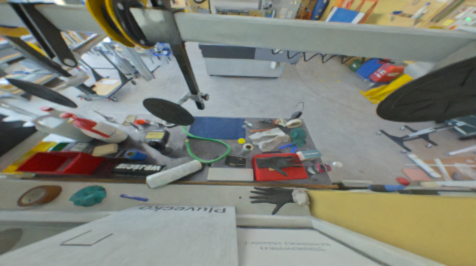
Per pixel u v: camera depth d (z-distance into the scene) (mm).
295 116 852
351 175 1525
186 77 517
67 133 716
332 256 265
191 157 778
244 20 268
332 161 1643
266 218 494
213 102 2395
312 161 784
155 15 282
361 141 1875
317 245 315
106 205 549
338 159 1664
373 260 265
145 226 348
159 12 276
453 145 1876
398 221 262
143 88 2642
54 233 484
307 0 5239
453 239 197
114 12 280
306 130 954
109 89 2257
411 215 244
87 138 812
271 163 659
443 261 205
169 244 269
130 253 238
